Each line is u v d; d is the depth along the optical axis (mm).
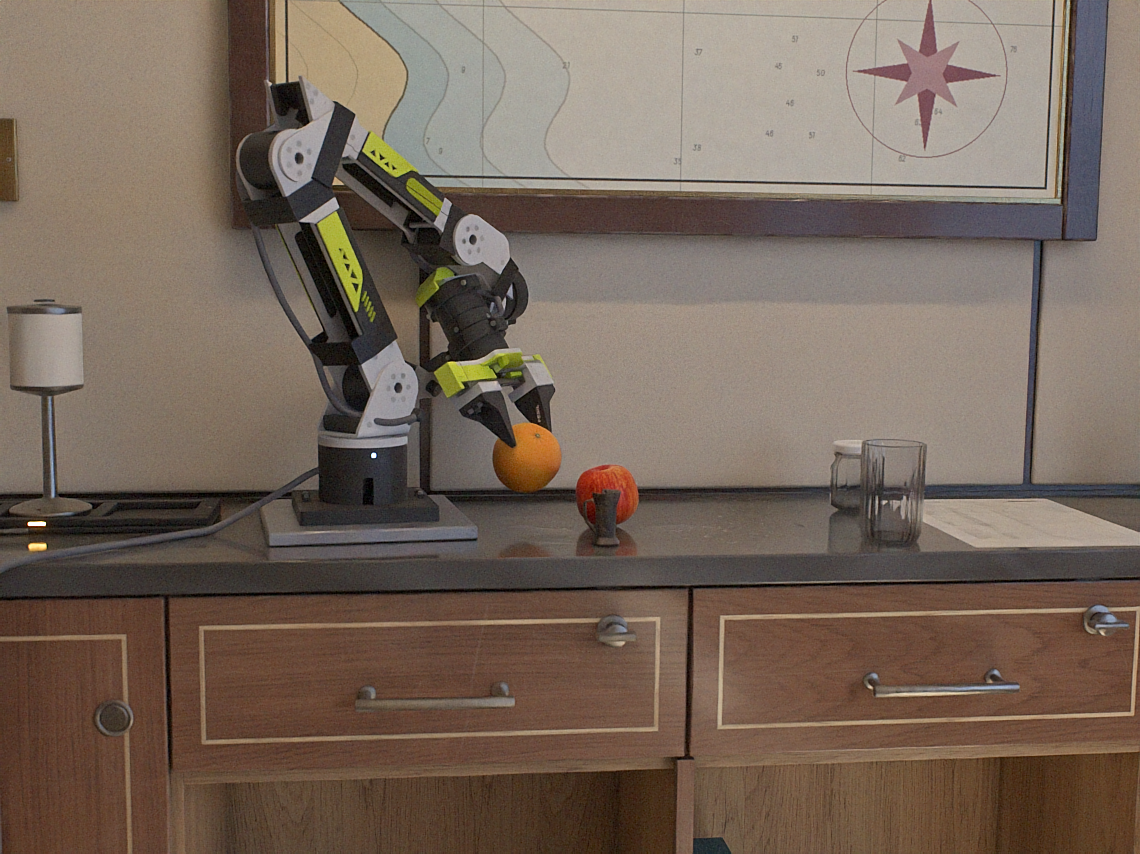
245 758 1359
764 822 1815
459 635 1371
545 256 1696
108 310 1641
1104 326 1794
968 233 1722
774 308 1738
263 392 1673
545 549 1400
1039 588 1440
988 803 1850
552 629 1382
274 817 1734
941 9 1701
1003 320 1776
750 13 1674
